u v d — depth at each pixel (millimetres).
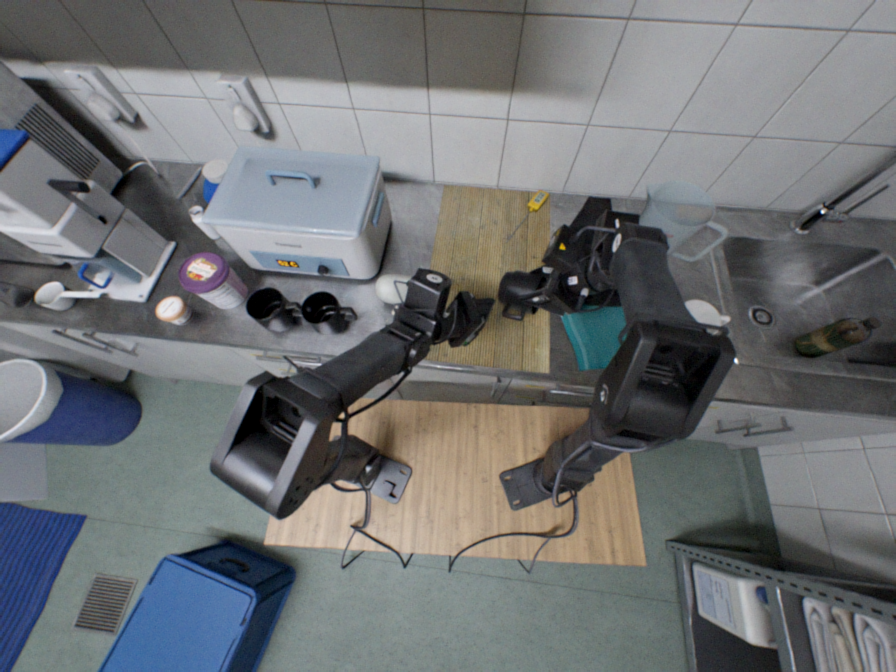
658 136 820
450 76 752
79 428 1404
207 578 1132
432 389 1181
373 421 724
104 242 777
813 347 947
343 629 1341
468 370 799
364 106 837
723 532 1458
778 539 1354
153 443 1625
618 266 436
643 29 638
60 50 800
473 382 1033
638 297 367
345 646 1320
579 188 986
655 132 812
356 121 878
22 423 1207
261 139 961
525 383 977
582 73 716
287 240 759
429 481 677
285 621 1353
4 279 908
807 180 879
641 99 749
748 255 997
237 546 1443
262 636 1284
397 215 981
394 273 904
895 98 691
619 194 989
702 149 836
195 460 1593
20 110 791
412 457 695
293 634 1336
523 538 637
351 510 658
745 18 607
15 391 1386
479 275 898
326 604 1373
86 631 1343
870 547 1058
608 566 1414
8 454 1470
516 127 841
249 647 1202
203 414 1677
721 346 301
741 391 771
